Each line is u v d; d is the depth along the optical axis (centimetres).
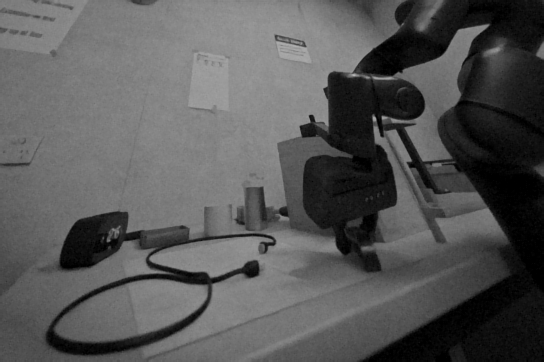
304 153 56.5
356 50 186.8
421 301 22.1
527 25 39.6
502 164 29.6
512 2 40.7
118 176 69.1
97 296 26.0
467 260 27.6
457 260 27.7
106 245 41.0
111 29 100.7
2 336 19.7
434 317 21.7
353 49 185.7
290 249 37.1
